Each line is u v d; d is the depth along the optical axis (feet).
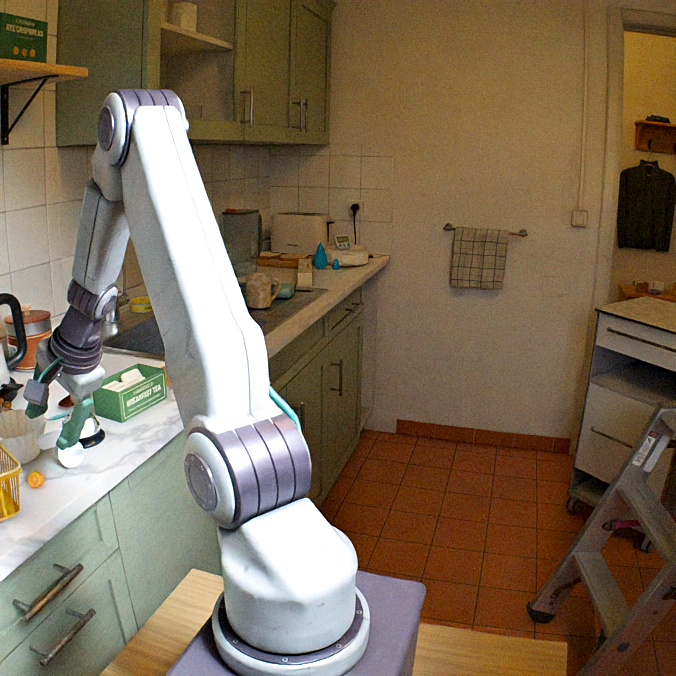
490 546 6.975
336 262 8.009
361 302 7.648
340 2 8.319
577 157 8.029
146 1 4.156
